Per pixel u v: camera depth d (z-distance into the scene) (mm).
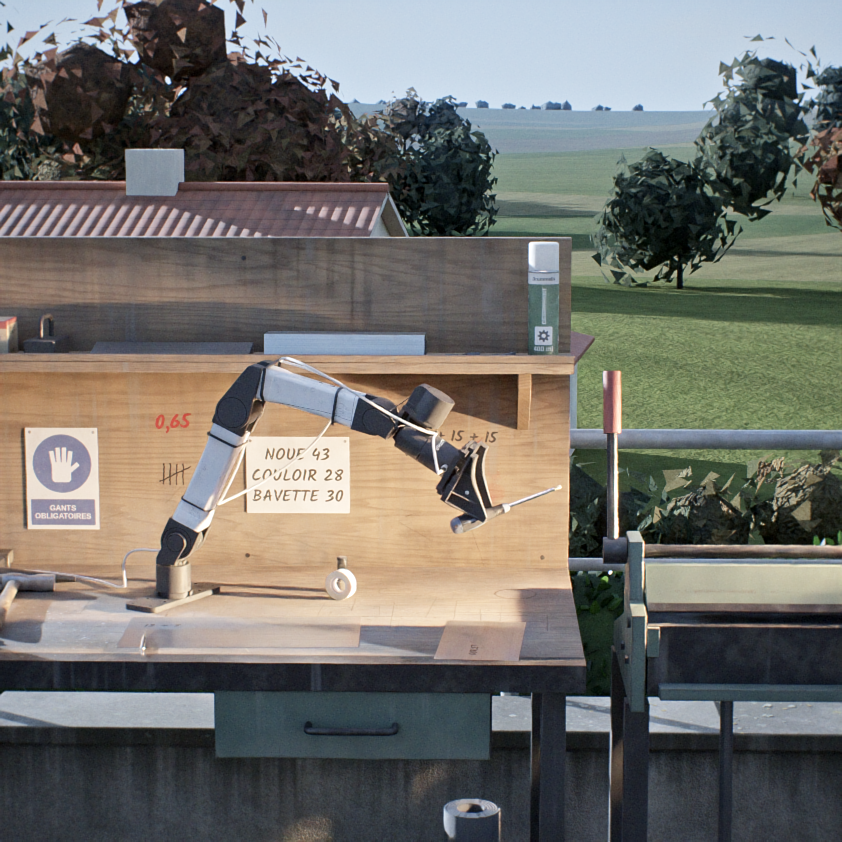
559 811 3205
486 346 3769
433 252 3745
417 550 3833
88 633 3332
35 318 3790
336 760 3985
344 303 3766
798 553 3259
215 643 3265
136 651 3218
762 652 3183
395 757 3176
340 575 3557
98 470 3831
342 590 3619
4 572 3668
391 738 3171
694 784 3967
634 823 3266
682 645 3186
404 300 3761
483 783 3982
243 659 3168
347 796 3996
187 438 3815
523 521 3817
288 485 3821
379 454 3807
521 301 3754
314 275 3760
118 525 3846
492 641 3278
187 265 3765
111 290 3777
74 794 4015
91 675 3162
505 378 3777
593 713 4064
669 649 3188
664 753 3960
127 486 3834
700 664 3190
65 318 3788
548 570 3804
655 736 3940
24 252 3772
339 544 3837
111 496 3838
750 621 3212
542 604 3534
